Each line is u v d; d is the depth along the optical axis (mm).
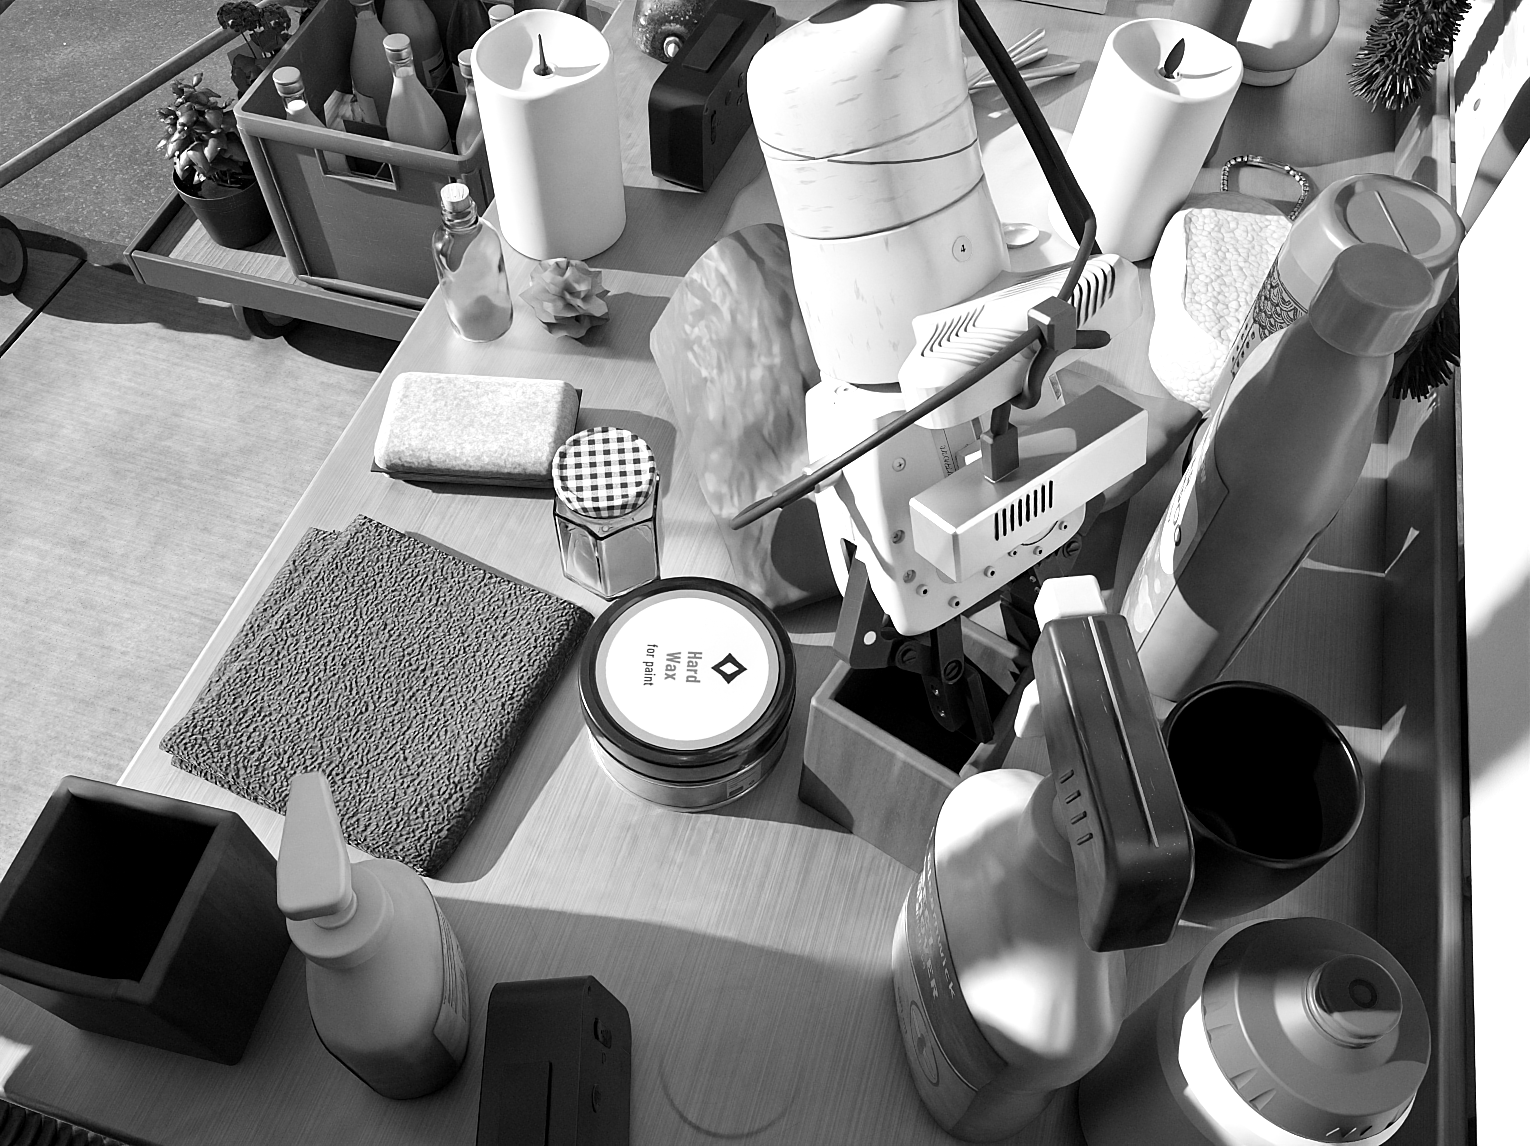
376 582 648
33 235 2051
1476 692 272
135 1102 516
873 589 470
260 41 1689
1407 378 642
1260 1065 367
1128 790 319
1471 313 335
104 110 1953
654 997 547
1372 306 446
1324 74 943
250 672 615
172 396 1871
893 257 398
